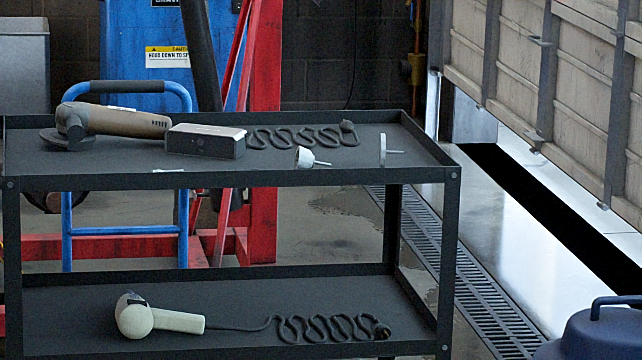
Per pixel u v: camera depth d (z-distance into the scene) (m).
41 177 3.019
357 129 3.575
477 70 6.527
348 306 3.527
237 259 5.397
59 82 7.261
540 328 4.843
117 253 5.032
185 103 3.687
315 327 3.386
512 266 5.412
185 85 6.551
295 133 3.522
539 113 5.660
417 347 3.261
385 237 3.721
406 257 5.473
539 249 5.604
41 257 4.990
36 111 6.811
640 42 4.746
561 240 5.714
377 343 3.242
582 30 5.304
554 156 5.511
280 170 3.104
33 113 6.811
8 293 3.067
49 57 6.781
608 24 4.980
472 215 5.984
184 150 3.308
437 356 3.273
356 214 5.952
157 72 6.514
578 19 5.245
